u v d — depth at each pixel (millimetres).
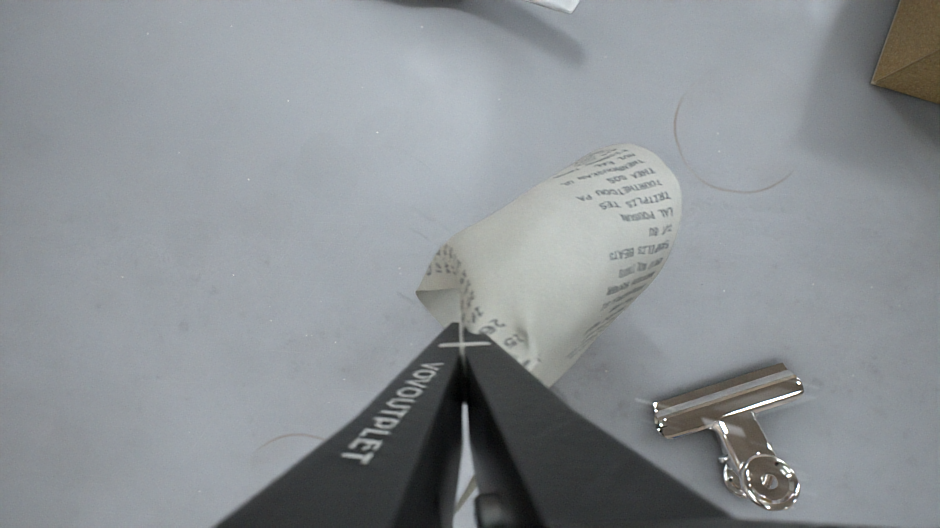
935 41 242
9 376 314
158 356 308
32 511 313
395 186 300
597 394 293
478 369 78
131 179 309
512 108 296
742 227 288
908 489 283
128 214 309
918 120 282
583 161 139
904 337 283
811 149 286
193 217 307
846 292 285
